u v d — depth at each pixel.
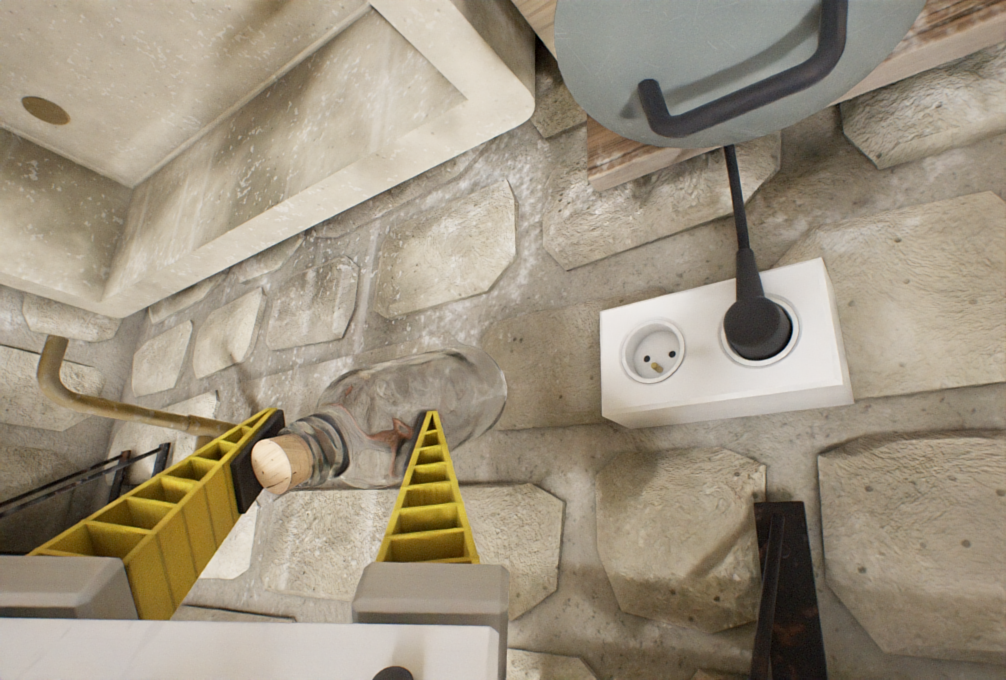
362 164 0.649
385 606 0.098
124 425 1.047
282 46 0.800
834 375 0.325
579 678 0.423
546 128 0.623
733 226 0.469
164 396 1.009
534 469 0.512
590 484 0.475
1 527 0.937
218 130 0.932
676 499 0.414
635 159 0.468
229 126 0.908
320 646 0.086
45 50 0.817
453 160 0.694
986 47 0.386
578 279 0.547
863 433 0.372
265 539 0.691
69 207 1.022
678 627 0.402
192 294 1.042
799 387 0.336
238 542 0.727
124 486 0.995
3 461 0.954
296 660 0.084
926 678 0.319
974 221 0.361
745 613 0.375
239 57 0.819
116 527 0.120
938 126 0.386
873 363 0.369
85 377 1.072
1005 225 0.351
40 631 0.087
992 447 0.321
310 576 0.615
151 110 0.922
